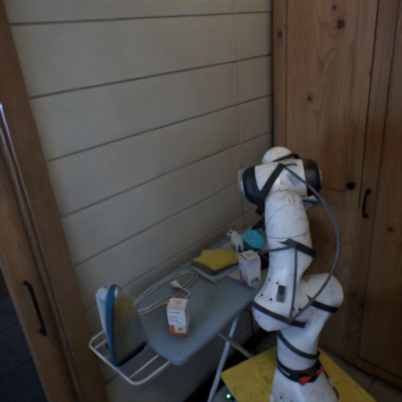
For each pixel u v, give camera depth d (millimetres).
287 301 952
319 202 1960
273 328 962
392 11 1428
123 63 1253
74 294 1296
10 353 2458
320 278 1018
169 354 1204
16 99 1021
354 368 2157
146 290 1508
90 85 1185
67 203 1218
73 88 1147
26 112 1047
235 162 1819
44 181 1129
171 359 1193
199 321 1326
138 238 1473
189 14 1410
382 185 1695
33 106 1073
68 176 1199
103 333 1452
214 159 1701
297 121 1868
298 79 1787
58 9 1063
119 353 1170
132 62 1277
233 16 1583
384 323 1939
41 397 2137
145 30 1286
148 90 1351
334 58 1641
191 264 1648
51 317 1317
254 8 1668
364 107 1621
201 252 1782
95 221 1312
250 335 2318
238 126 1772
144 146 1394
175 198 1574
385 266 1824
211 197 1743
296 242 933
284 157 1071
